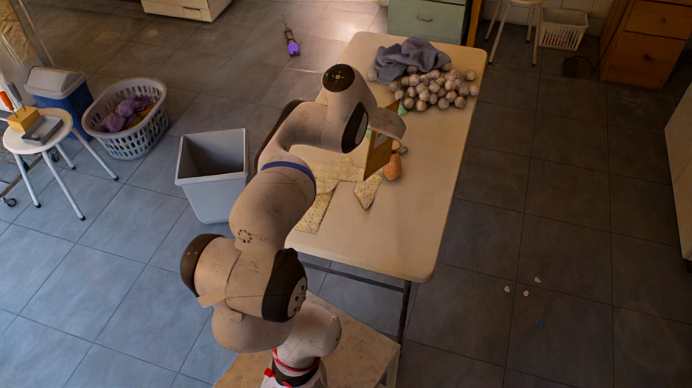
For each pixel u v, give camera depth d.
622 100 3.046
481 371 1.954
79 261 2.348
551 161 2.713
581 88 3.133
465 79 1.996
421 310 2.138
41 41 2.803
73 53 3.553
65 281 2.275
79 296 2.221
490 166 2.697
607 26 3.314
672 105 3.005
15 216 2.543
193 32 3.691
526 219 2.450
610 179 2.613
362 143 1.761
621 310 2.110
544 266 2.268
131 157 2.779
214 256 0.800
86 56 3.521
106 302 2.198
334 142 1.031
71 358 2.027
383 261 1.431
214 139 2.413
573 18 3.425
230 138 2.421
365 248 1.463
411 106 1.858
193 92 3.200
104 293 2.229
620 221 2.427
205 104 3.115
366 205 1.556
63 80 2.622
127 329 2.109
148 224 2.488
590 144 2.792
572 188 2.577
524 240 2.367
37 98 2.701
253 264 0.786
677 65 3.280
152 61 3.451
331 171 1.667
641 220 2.427
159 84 2.871
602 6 3.369
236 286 0.780
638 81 3.108
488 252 2.327
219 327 0.840
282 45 3.539
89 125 2.696
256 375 1.379
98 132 2.600
